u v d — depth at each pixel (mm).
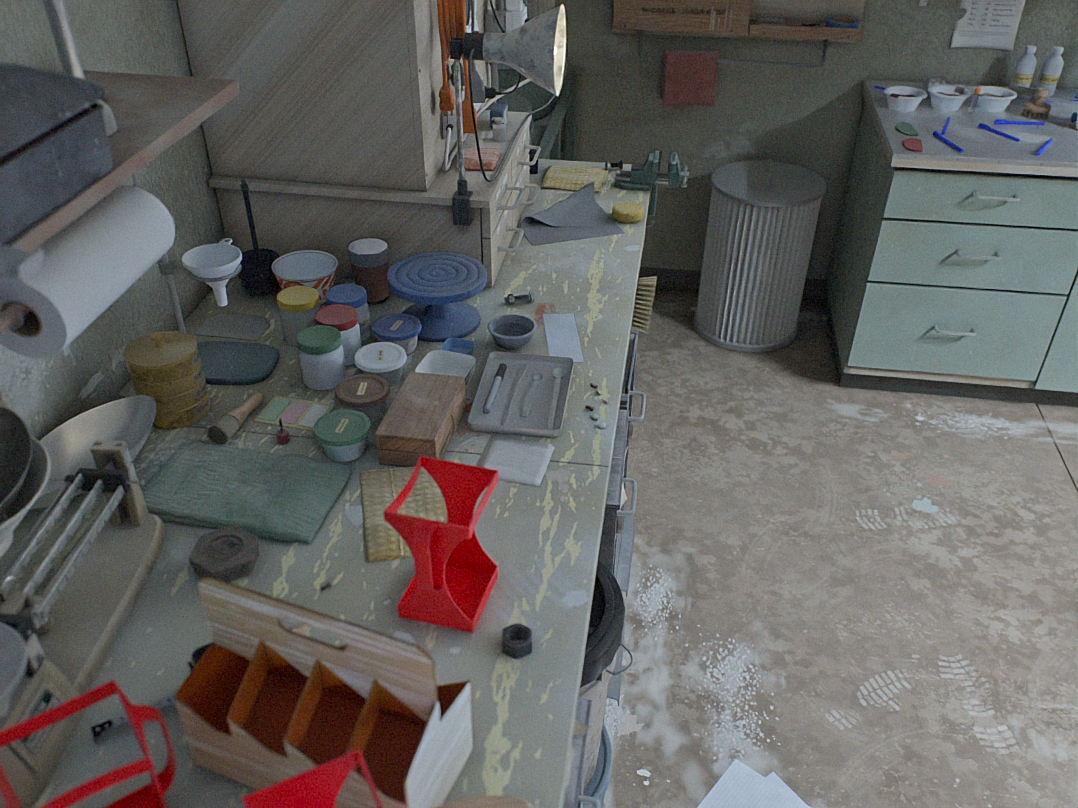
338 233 1901
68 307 1045
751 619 2438
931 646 2378
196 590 1251
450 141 1976
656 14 3142
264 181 1848
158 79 1358
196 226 1830
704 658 2333
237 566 1249
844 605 2483
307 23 1673
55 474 1400
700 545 2654
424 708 935
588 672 1409
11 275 857
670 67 3256
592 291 1927
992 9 3116
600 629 1444
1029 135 2853
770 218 3208
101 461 1264
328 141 1792
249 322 1804
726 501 2807
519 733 1079
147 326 1690
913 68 3252
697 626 2416
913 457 2990
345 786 943
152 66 1632
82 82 1018
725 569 2580
